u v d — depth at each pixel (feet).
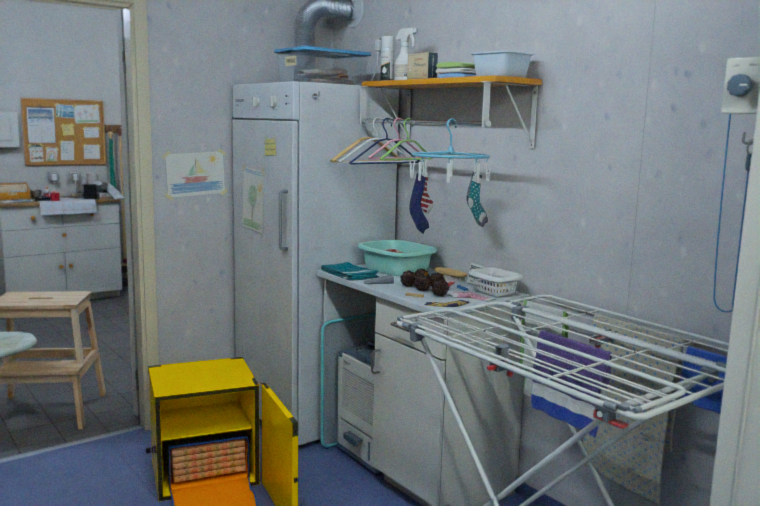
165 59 10.801
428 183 10.853
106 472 10.206
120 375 14.012
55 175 19.393
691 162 7.478
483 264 10.072
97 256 19.375
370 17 11.618
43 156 19.320
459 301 8.862
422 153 9.277
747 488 5.365
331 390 11.070
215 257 11.842
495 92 9.588
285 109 10.179
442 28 10.293
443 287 9.082
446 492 9.022
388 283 9.806
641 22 7.786
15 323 17.277
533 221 9.268
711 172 7.316
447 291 9.451
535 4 8.916
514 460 9.779
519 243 9.496
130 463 10.487
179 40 10.885
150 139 10.819
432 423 8.854
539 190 9.141
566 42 8.596
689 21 7.354
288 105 10.102
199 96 11.223
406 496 9.759
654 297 7.970
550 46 8.791
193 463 9.671
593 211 8.512
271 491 9.556
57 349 12.632
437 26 10.372
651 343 7.639
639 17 7.799
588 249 8.620
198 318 11.833
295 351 10.694
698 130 7.385
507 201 9.598
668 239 7.769
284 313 10.738
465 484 9.224
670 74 7.573
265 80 11.878
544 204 9.097
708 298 7.468
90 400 12.753
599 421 5.797
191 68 11.071
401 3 10.966
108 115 20.226
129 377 13.917
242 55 11.555
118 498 9.523
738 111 5.280
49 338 16.195
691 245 7.563
